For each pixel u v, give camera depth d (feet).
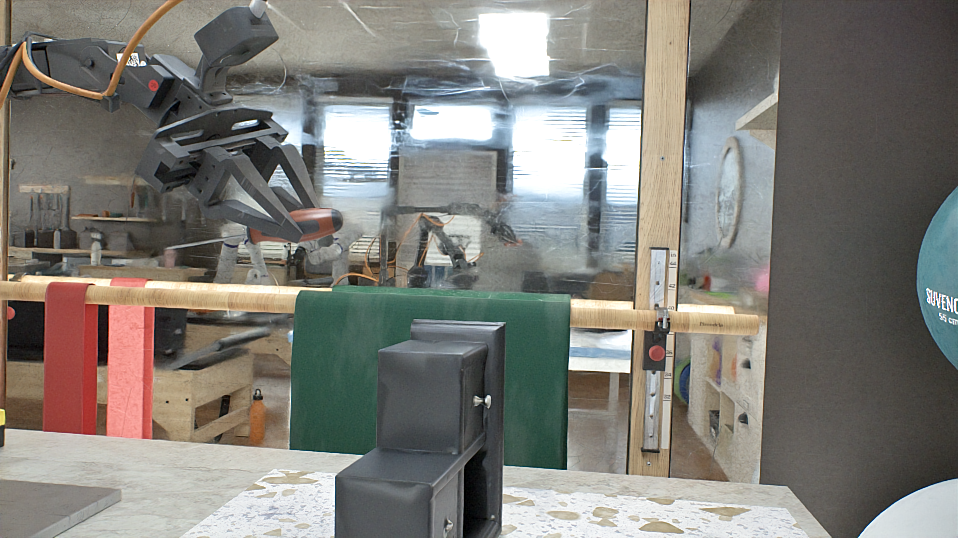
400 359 2.400
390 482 2.084
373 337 5.360
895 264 5.457
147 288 5.671
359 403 5.380
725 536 2.765
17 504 2.713
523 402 5.248
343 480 2.117
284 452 3.654
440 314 5.315
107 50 1.932
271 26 1.894
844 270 5.500
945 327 4.283
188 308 5.645
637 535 2.744
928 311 4.436
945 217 4.339
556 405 5.225
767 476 5.609
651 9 5.543
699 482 3.413
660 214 5.580
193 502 2.928
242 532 2.641
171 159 1.752
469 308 5.306
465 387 2.422
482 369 2.640
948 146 5.391
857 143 5.463
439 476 2.133
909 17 5.396
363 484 2.103
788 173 5.526
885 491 5.513
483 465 2.670
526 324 5.240
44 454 3.481
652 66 5.554
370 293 5.475
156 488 3.073
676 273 5.580
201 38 1.828
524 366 5.241
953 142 5.386
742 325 5.119
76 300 5.672
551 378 5.223
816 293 5.528
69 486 2.924
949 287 4.175
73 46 1.953
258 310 5.553
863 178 5.466
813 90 5.488
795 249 5.537
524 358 5.238
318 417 5.446
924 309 4.507
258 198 1.863
